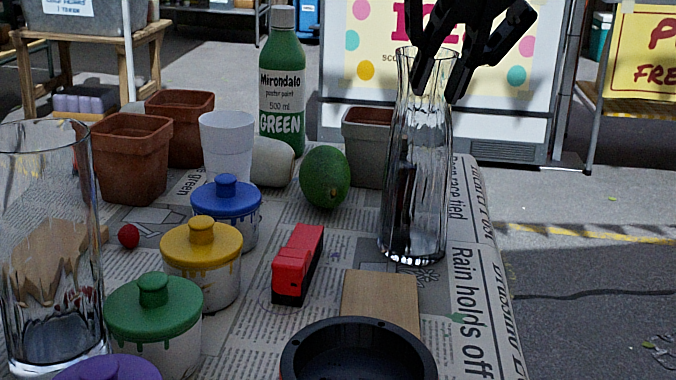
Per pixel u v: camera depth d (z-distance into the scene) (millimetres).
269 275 681
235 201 706
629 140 3560
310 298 644
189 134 917
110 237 746
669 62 2799
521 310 2022
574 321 1981
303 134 991
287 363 462
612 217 2662
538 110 2981
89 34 3254
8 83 4167
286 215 812
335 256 722
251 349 569
